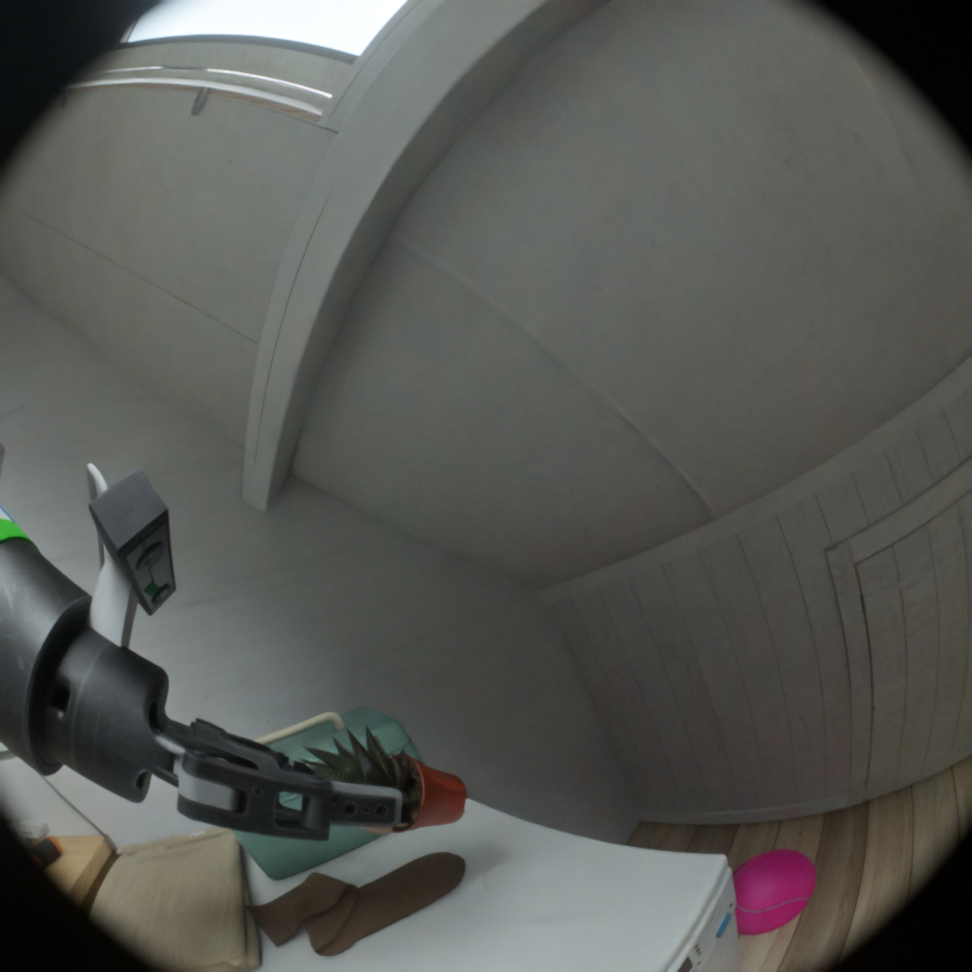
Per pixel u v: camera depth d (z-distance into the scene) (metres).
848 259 0.176
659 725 0.716
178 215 0.217
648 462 0.505
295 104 0.151
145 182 0.152
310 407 0.500
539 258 0.296
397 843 0.238
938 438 0.221
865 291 0.191
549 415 0.464
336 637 0.572
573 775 0.713
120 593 0.086
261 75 0.124
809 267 0.211
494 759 0.626
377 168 0.160
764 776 0.475
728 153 0.155
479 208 0.259
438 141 0.179
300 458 0.610
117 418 0.405
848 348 0.260
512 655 0.802
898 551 0.302
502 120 0.182
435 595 0.753
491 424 0.491
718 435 0.436
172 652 0.356
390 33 0.093
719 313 0.298
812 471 0.438
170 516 0.446
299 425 0.505
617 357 0.375
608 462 0.519
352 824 0.093
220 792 0.053
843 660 0.384
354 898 0.136
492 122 0.184
